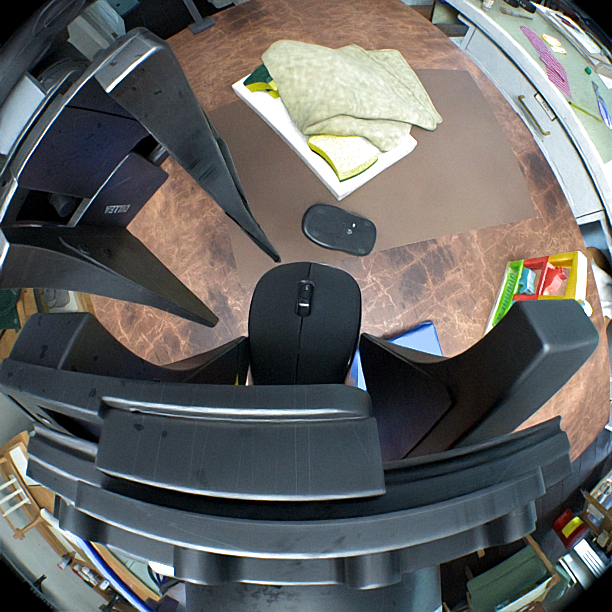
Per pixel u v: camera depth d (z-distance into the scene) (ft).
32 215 0.255
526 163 1.326
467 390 0.172
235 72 1.453
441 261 1.401
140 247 0.462
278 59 1.084
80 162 0.233
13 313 2.407
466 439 0.174
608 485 3.052
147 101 0.198
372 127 1.181
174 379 0.217
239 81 1.343
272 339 0.453
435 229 1.391
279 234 1.454
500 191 1.348
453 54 1.325
